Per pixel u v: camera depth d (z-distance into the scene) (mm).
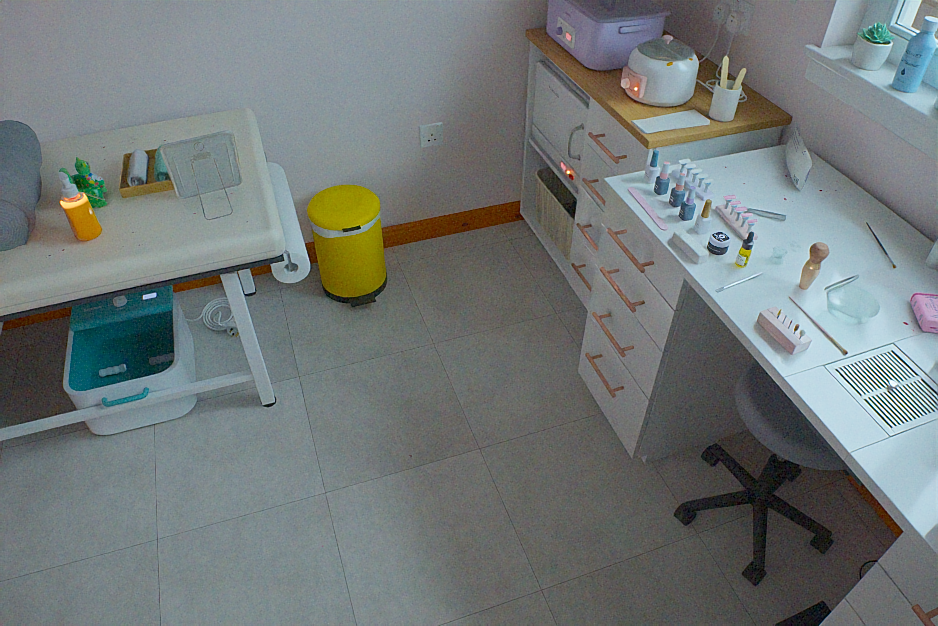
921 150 1458
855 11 1628
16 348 2267
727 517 1820
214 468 1927
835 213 1550
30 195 1605
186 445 1984
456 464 1945
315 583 1681
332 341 2302
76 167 1652
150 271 1564
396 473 1921
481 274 2563
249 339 1892
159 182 1725
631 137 1803
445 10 2149
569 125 2186
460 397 2126
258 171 1818
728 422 1950
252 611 1626
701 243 1460
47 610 1613
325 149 2330
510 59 2340
